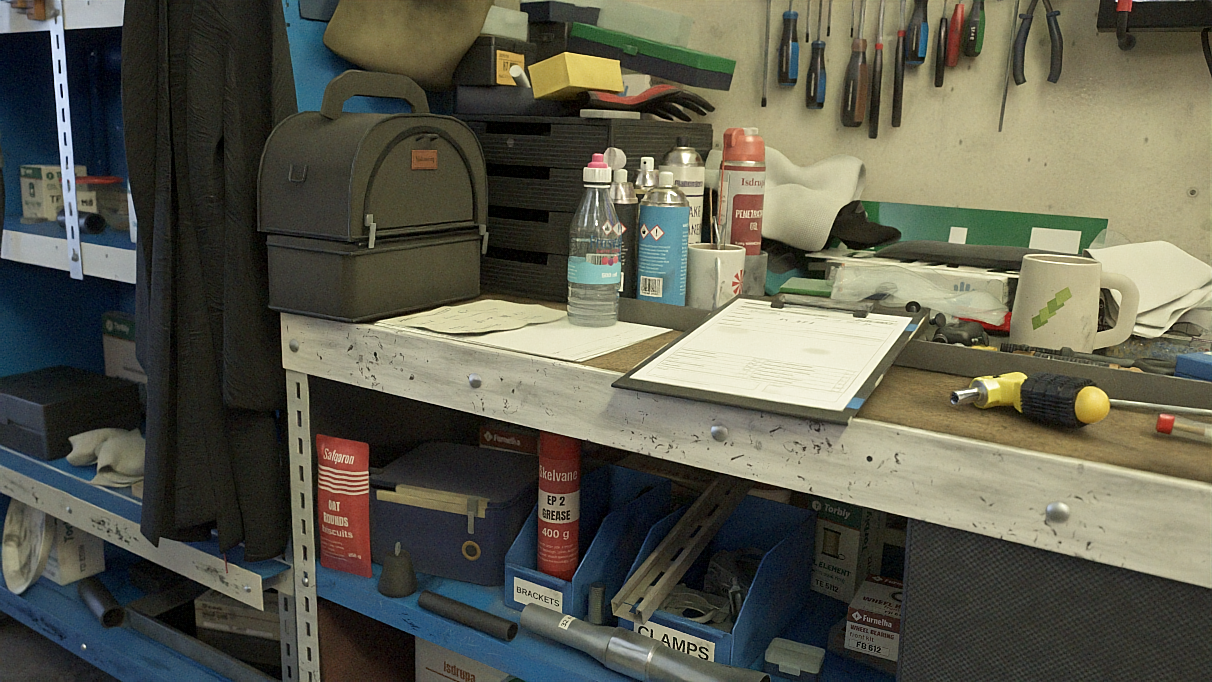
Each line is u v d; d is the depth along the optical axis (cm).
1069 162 131.6
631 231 124.0
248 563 141.7
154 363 129.2
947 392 95.4
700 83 142.5
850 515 124.4
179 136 123.9
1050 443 80.3
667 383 92.9
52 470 174.9
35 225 180.4
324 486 126.8
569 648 113.4
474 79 140.4
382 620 123.9
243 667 153.2
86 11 146.4
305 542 129.3
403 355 112.9
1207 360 95.2
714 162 150.7
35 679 184.0
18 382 191.0
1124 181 128.4
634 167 135.0
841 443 85.4
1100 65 127.6
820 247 136.5
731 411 90.8
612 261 116.5
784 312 113.4
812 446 87.0
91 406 185.2
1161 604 74.4
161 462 130.7
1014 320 112.1
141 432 195.7
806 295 126.2
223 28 119.6
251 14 122.2
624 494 138.8
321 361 120.9
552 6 152.2
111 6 142.7
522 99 141.0
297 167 116.5
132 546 154.5
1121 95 126.8
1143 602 75.1
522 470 136.5
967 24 133.5
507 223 138.2
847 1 144.1
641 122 135.1
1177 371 97.5
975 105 136.9
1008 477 78.1
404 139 119.2
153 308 128.1
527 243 136.9
